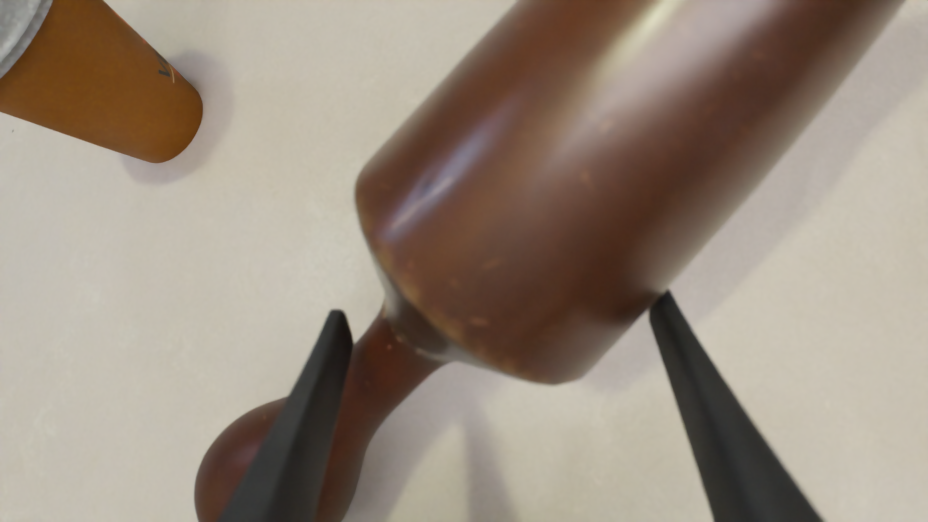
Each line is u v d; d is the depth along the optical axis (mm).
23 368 274
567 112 85
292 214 250
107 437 249
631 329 200
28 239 296
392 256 100
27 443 262
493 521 196
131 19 316
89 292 273
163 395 246
